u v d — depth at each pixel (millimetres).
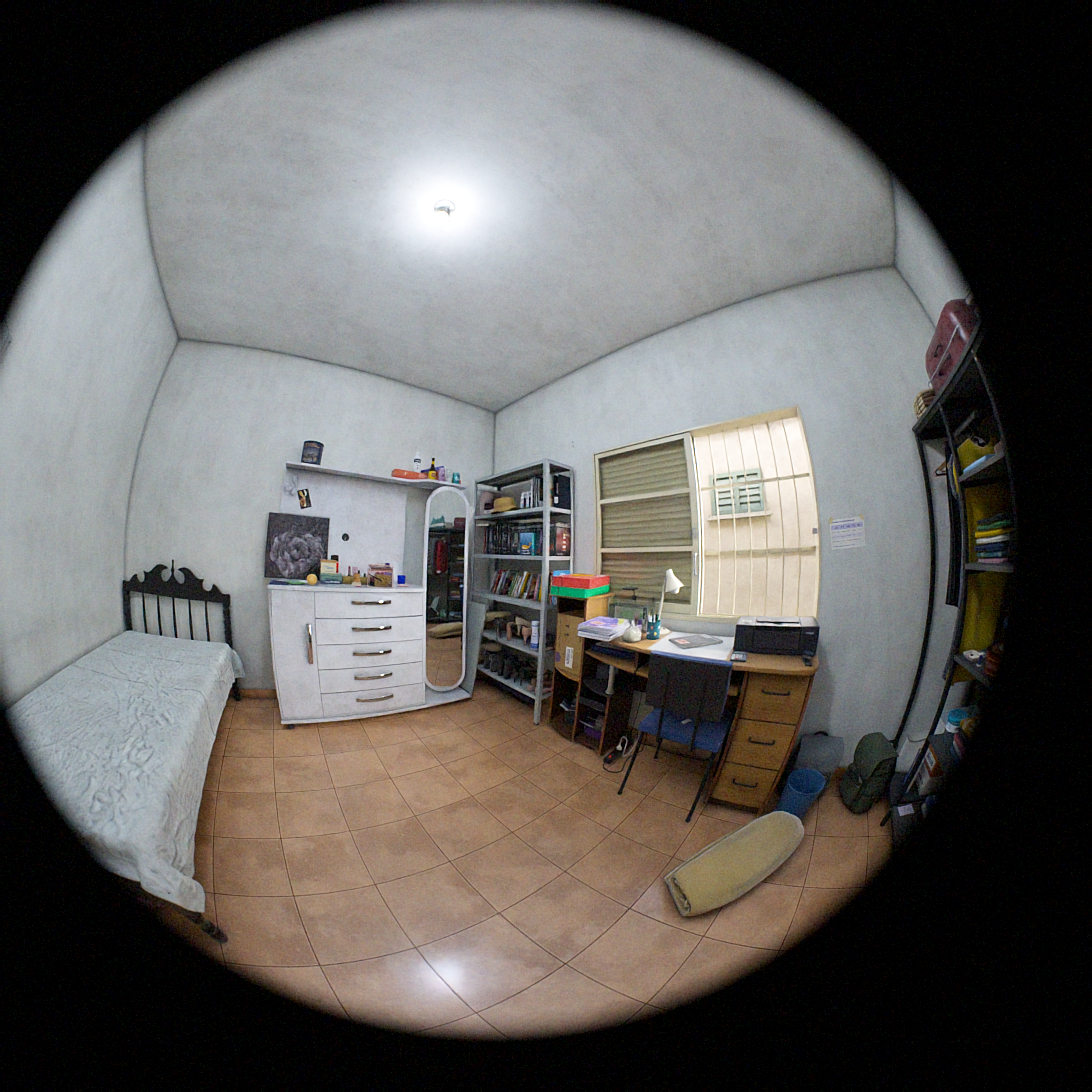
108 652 563
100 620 631
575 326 1781
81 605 468
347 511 2184
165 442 1289
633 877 447
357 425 2319
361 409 2345
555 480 2173
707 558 2800
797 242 516
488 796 1066
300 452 2015
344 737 1425
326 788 920
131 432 979
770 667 721
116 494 898
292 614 1510
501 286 1463
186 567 1359
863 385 599
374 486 2337
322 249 1024
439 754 1423
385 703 1783
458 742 1576
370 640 1791
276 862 359
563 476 2168
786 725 597
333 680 1597
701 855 396
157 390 1192
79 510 510
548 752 1468
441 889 464
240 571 1661
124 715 331
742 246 754
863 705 439
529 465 2206
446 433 2856
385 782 1086
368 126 376
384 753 1350
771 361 1060
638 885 398
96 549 678
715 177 443
